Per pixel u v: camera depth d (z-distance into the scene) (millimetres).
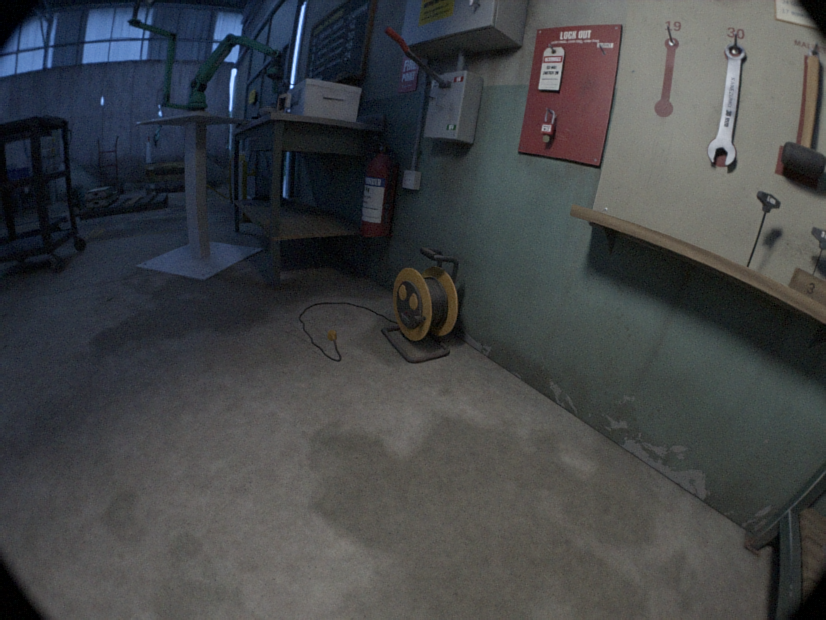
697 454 653
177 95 4722
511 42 833
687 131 539
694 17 407
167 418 704
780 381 465
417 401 977
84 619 201
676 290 680
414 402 971
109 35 3152
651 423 771
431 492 681
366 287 1747
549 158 901
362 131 1509
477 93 1014
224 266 1721
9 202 1123
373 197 1450
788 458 429
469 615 419
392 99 1434
